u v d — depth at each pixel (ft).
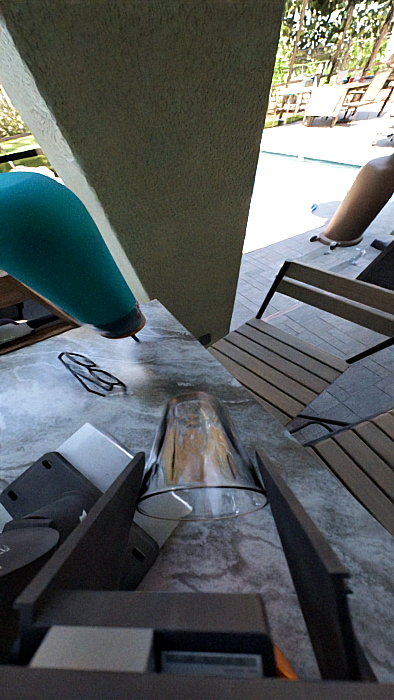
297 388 1.939
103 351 1.182
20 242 0.419
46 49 0.679
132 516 0.315
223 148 1.156
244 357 2.197
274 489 0.282
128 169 1.049
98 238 0.539
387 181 5.183
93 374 0.951
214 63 0.868
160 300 2.084
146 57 0.779
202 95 0.935
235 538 0.667
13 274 0.516
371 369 4.337
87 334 1.275
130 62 0.773
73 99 0.789
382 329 1.609
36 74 0.713
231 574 0.621
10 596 0.333
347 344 4.752
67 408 0.994
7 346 5.069
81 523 0.217
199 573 0.628
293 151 14.254
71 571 0.181
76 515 0.599
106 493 0.269
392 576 0.588
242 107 1.036
